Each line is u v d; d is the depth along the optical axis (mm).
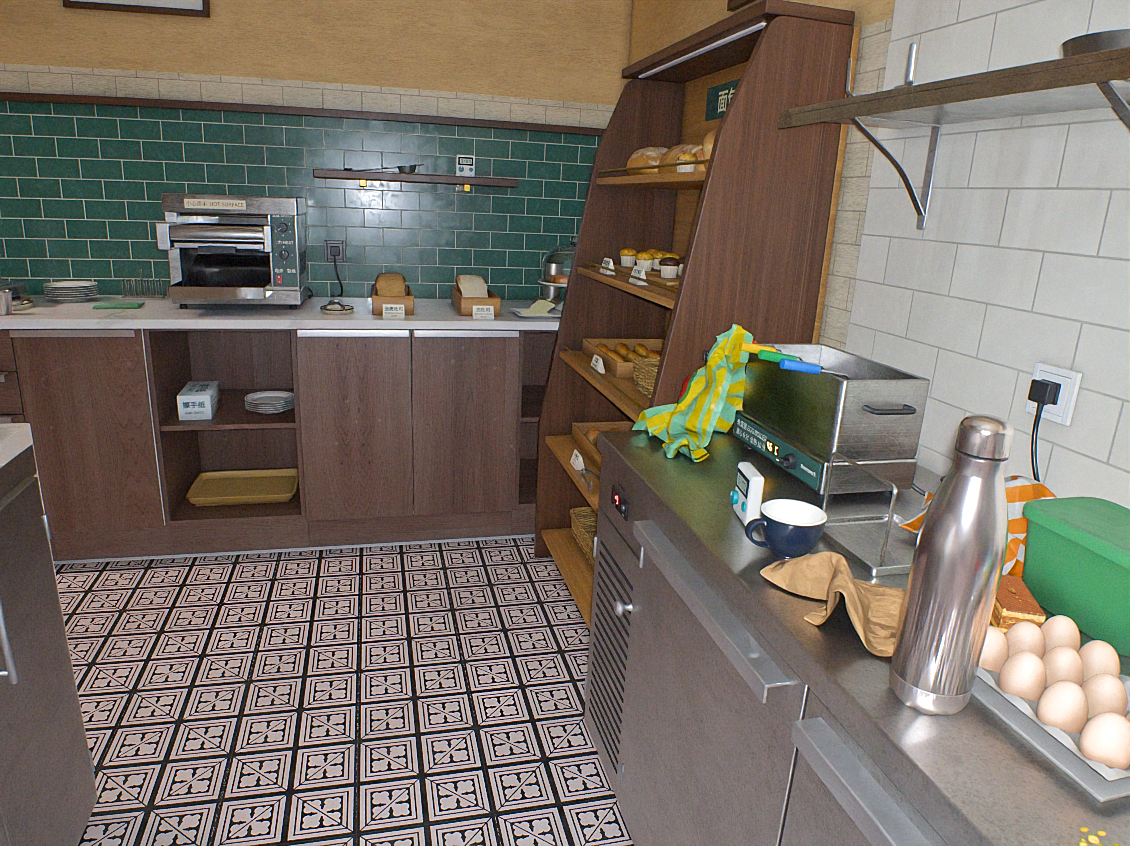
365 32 2863
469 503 2917
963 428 676
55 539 2627
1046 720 690
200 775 1730
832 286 1784
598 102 3159
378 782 1748
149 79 2727
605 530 1620
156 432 2567
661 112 2533
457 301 2867
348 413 2696
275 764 1782
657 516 1283
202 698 1999
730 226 1694
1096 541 858
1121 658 844
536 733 1945
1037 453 1225
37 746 1281
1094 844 579
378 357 2664
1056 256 1177
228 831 1580
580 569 2587
